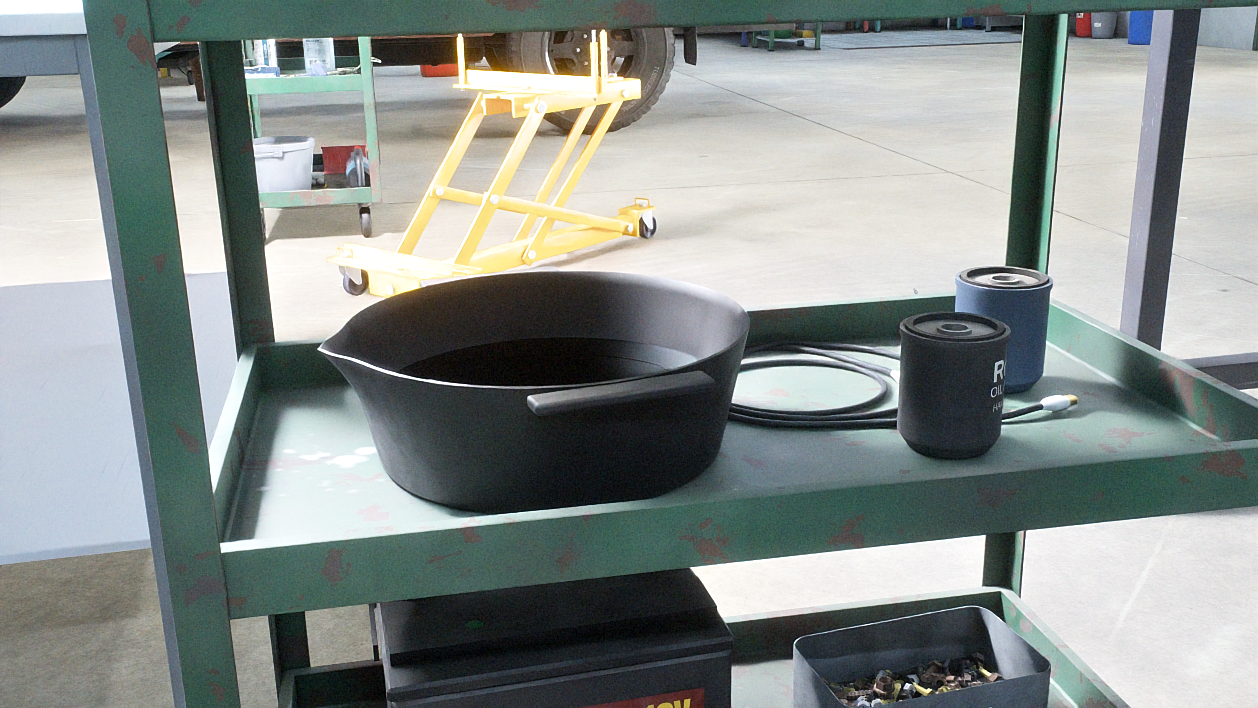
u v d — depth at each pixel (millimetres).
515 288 1056
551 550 746
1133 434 950
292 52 5951
